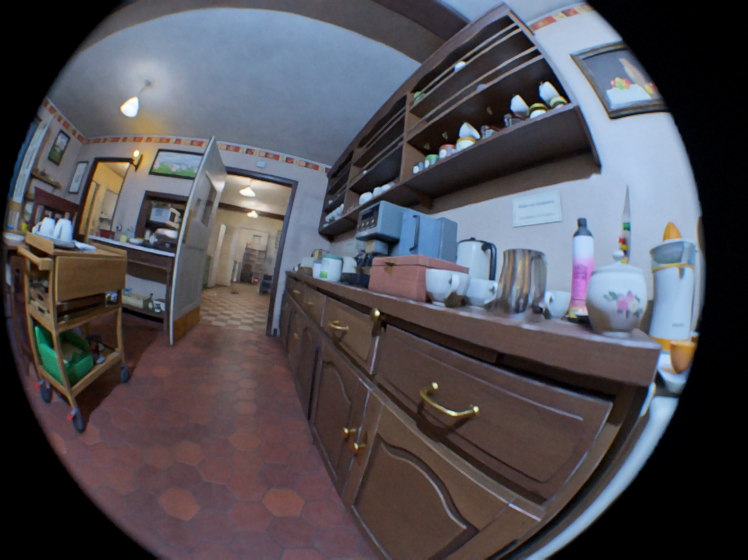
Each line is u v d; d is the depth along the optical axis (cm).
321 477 66.3
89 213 228.7
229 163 246.6
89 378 36.0
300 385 118.4
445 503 18.9
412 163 115.4
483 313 30.0
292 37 91.4
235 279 806.6
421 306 36.7
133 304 161.4
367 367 52.9
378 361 51.7
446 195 110.3
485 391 22.5
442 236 85.6
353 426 51.8
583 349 11.6
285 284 267.2
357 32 87.2
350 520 42.1
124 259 76.1
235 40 84.3
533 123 41.9
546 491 7.2
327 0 59.4
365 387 51.3
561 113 31.4
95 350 53.9
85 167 129.3
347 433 49.1
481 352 25.3
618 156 24.4
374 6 63.1
